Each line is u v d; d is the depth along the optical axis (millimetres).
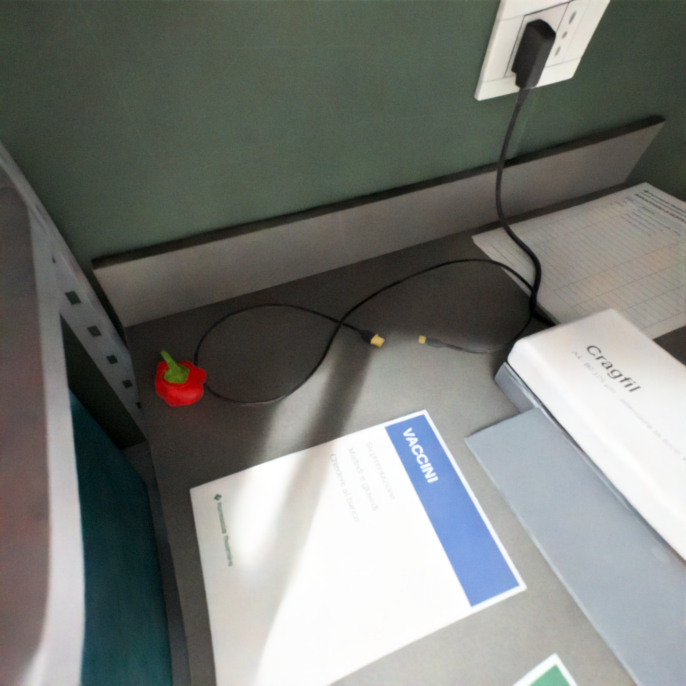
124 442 647
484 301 510
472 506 364
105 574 375
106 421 597
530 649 309
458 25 408
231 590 322
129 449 641
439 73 432
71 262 392
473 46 428
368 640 307
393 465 383
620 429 336
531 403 396
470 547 344
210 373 437
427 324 486
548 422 381
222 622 311
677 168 734
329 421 408
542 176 577
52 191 366
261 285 506
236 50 347
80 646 196
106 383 545
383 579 329
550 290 519
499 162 508
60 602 187
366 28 375
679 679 286
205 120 373
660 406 350
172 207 415
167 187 400
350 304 501
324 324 481
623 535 327
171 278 449
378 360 453
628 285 527
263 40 350
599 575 310
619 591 306
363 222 502
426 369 448
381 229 522
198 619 312
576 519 332
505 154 500
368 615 315
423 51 410
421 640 308
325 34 365
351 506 360
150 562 513
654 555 321
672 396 356
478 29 419
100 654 337
